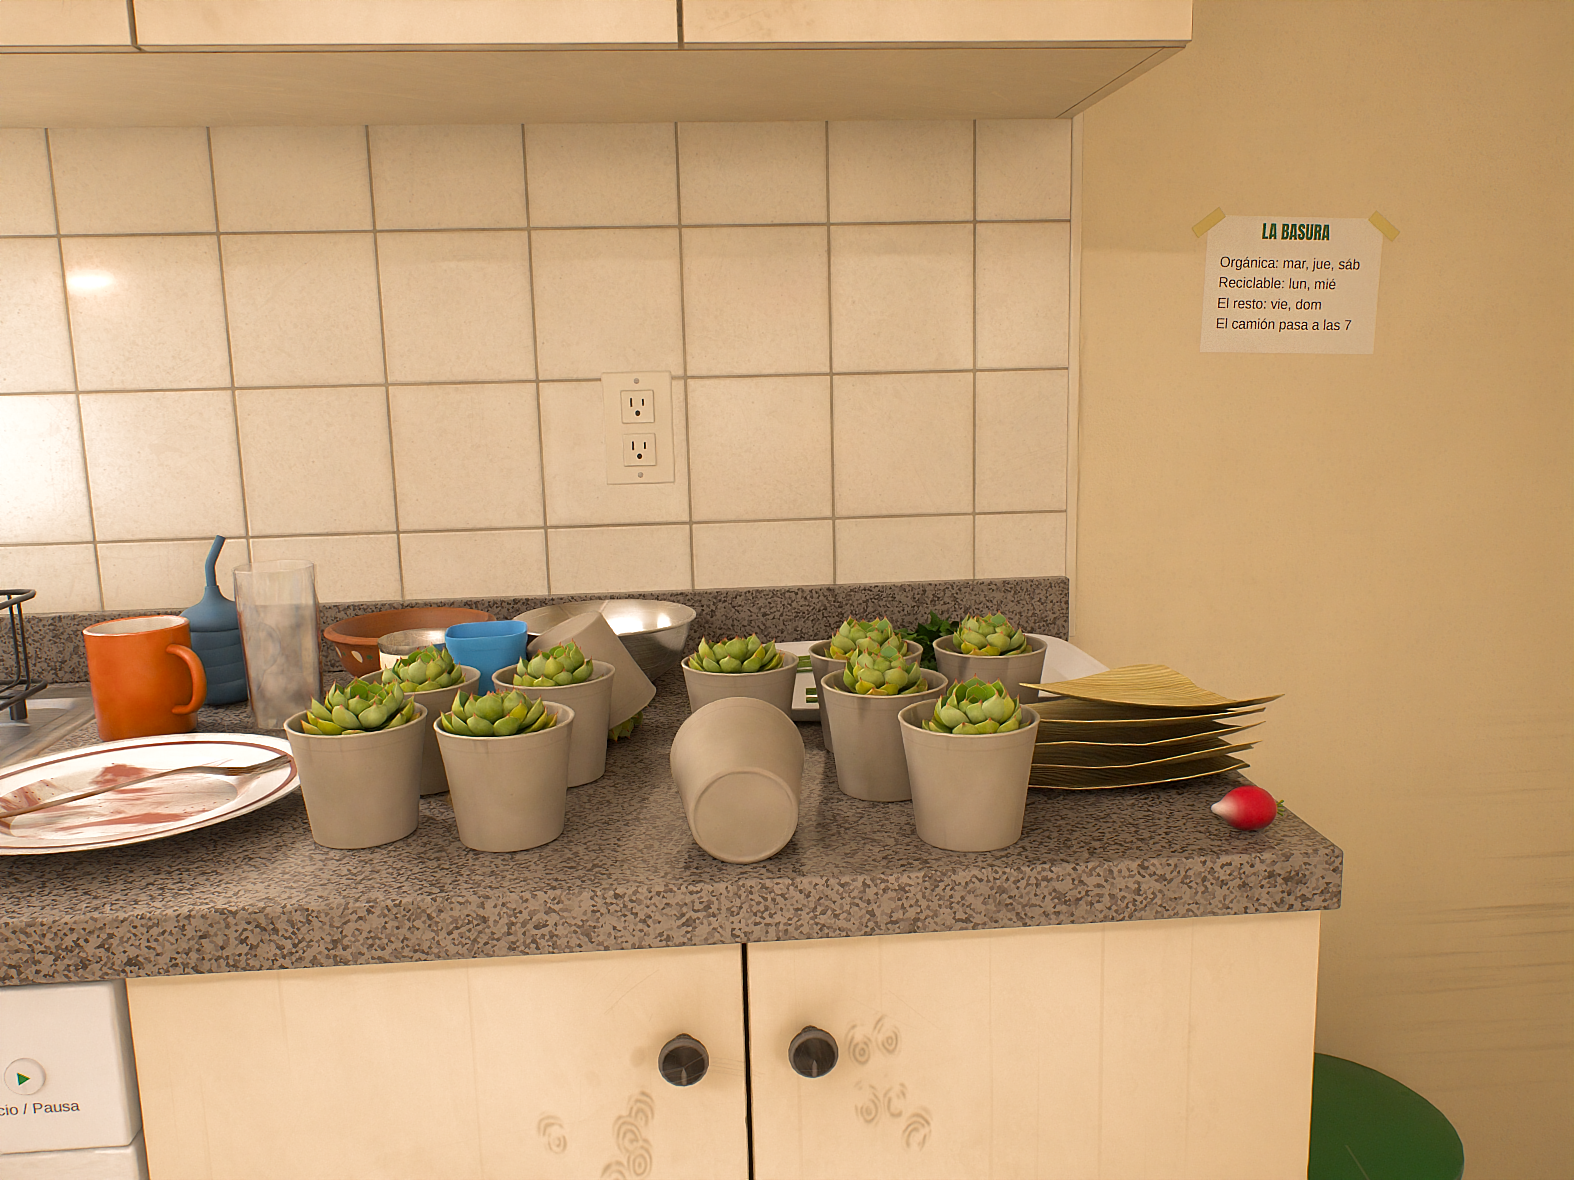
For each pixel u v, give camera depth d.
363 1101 0.810
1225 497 1.406
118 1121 0.791
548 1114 0.821
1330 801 1.478
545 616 1.286
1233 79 1.330
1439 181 1.365
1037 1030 0.839
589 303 1.313
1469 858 1.504
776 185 1.308
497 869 0.810
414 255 1.291
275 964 0.767
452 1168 0.822
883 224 1.323
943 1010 0.831
